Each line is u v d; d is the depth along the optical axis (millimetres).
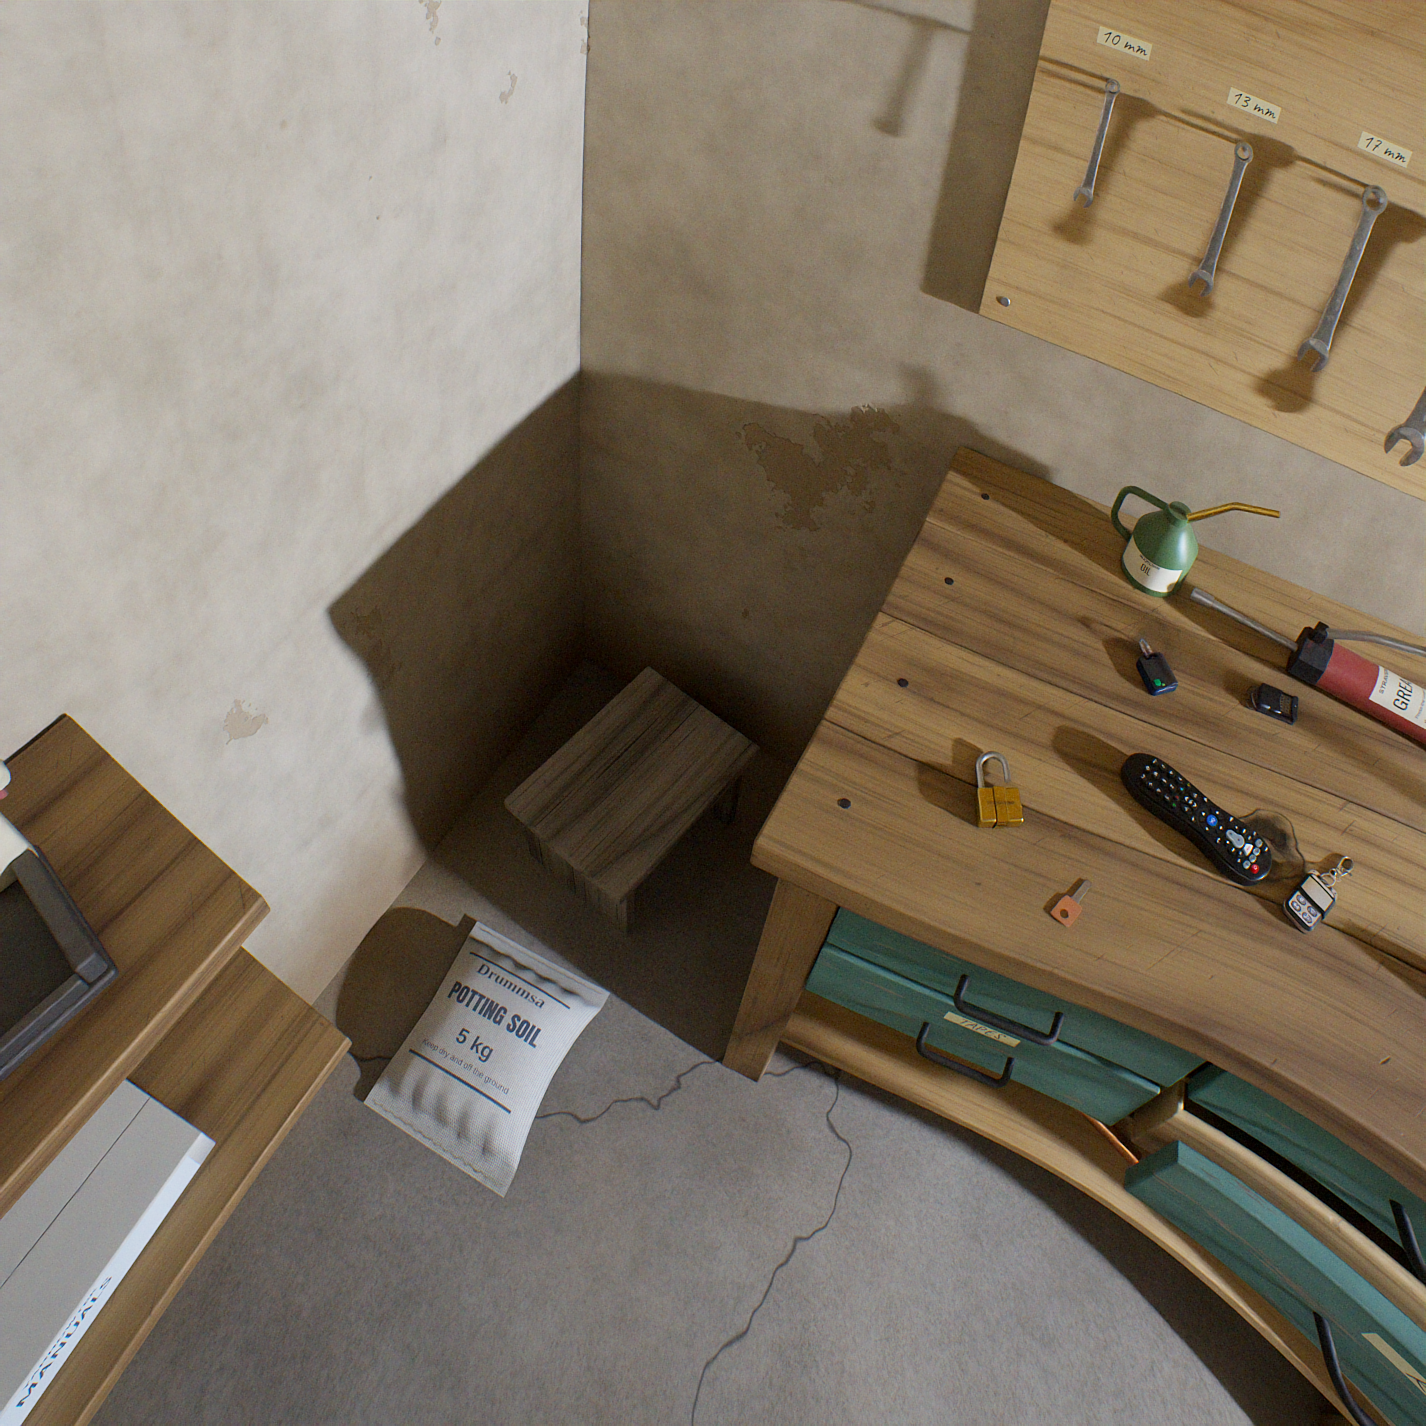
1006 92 1048
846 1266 1146
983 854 835
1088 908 790
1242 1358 1148
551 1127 1244
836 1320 1106
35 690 725
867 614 1552
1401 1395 768
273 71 793
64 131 610
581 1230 1145
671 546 1689
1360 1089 671
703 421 1509
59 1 574
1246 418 1067
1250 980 731
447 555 1380
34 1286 770
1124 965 743
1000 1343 1112
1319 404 1010
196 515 875
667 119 1274
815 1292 1123
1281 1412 1129
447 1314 1075
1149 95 949
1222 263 997
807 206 1243
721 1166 1229
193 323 804
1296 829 858
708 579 1687
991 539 1170
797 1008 1243
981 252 1161
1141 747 940
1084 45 958
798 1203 1199
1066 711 975
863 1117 1306
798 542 1543
